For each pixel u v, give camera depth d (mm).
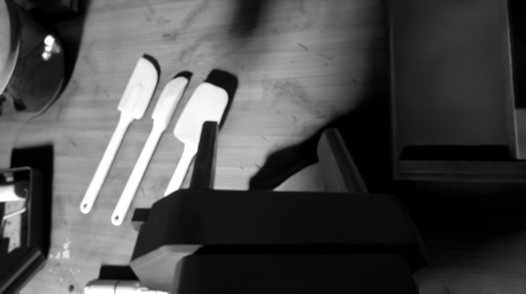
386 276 87
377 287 84
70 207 415
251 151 347
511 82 248
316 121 329
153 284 103
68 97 439
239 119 356
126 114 394
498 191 273
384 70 314
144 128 394
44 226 419
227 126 359
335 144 149
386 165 303
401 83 284
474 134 262
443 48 277
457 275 275
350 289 83
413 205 292
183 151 373
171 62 393
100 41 433
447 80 273
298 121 335
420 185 292
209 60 377
